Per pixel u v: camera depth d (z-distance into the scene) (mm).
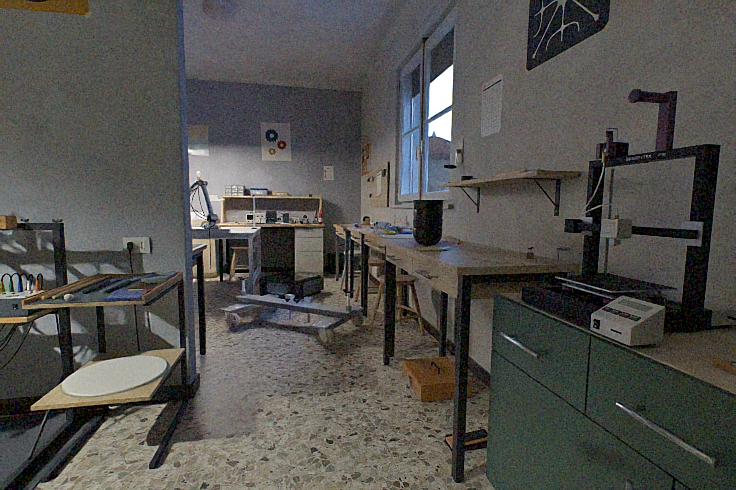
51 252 1735
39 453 1424
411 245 1924
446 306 2390
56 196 1717
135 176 1775
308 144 5528
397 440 1592
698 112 1009
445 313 2393
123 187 1769
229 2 3309
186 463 1437
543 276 1334
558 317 952
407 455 1496
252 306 3207
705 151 798
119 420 1718
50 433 1606
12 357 1617
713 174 808
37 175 1693
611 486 770
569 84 1469
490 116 2044
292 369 2272
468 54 2287
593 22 1350
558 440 921
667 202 1094
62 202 1724
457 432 1325
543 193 1626
